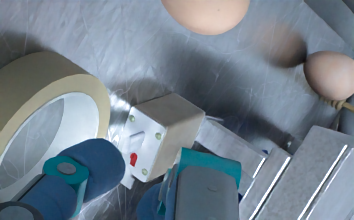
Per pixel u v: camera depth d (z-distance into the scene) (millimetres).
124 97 425
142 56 413
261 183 532
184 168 155
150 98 454
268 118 690
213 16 344
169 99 464
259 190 533
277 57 607
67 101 371
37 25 318
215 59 502
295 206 525
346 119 868
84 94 339
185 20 353
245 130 654
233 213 141
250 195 536
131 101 435
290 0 553
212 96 538
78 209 202
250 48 544
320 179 515
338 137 524
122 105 429
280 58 615
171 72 457
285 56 622
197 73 491
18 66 316
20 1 299
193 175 150
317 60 653
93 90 344
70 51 351
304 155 520
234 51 522
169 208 147
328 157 512
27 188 187
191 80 490
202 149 590
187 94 498
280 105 698
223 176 152
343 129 878
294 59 648
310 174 518
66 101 372
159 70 441
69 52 351
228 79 545
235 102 588
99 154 204
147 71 429
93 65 376
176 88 477
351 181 591
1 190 373
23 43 317
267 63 595
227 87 553
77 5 333
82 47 357
